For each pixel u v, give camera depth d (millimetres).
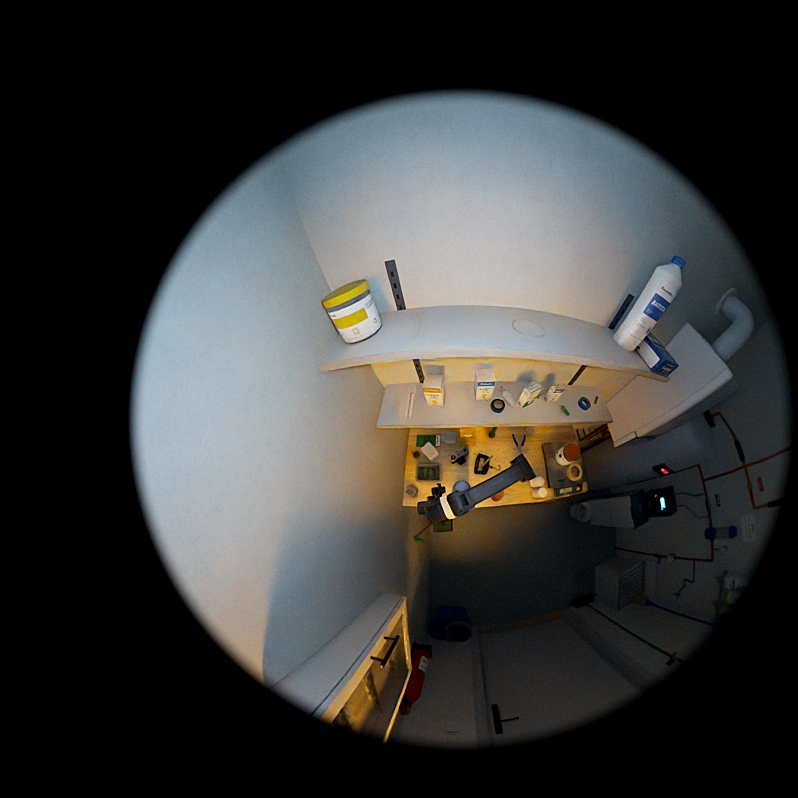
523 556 1257
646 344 279
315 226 122
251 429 137
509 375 635
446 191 127
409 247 229
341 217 129
